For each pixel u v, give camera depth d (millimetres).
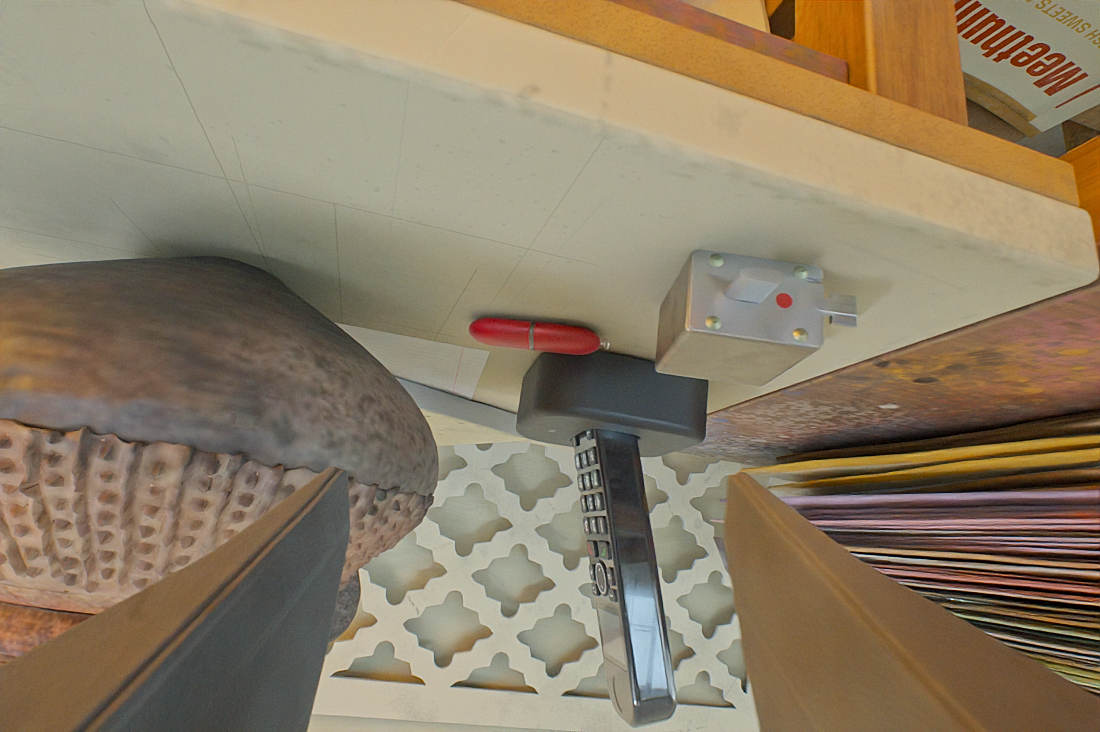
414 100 146
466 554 763
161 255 263
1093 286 225
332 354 206
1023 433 376
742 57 169
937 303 210
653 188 168
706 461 884
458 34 143
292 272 262
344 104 151
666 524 792
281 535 74
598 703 740
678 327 201
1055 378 313
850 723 60
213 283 206
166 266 210
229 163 184
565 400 295
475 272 238
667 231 189
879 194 165
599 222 189
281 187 194
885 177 168
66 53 146
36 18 135
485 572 763
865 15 225
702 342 197
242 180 193
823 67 223
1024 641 342
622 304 248
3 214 243
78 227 246
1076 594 378
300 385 184
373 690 675
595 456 317
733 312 190
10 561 164
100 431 153
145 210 223
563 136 152
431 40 141
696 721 770
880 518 480
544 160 162
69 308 163
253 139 170
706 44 166
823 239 181
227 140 173
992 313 211
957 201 173
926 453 416
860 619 59
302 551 79
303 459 180
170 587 62
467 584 716
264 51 137
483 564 724
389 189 187
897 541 447
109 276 184
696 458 882
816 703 67
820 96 173
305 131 164
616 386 300
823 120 171
